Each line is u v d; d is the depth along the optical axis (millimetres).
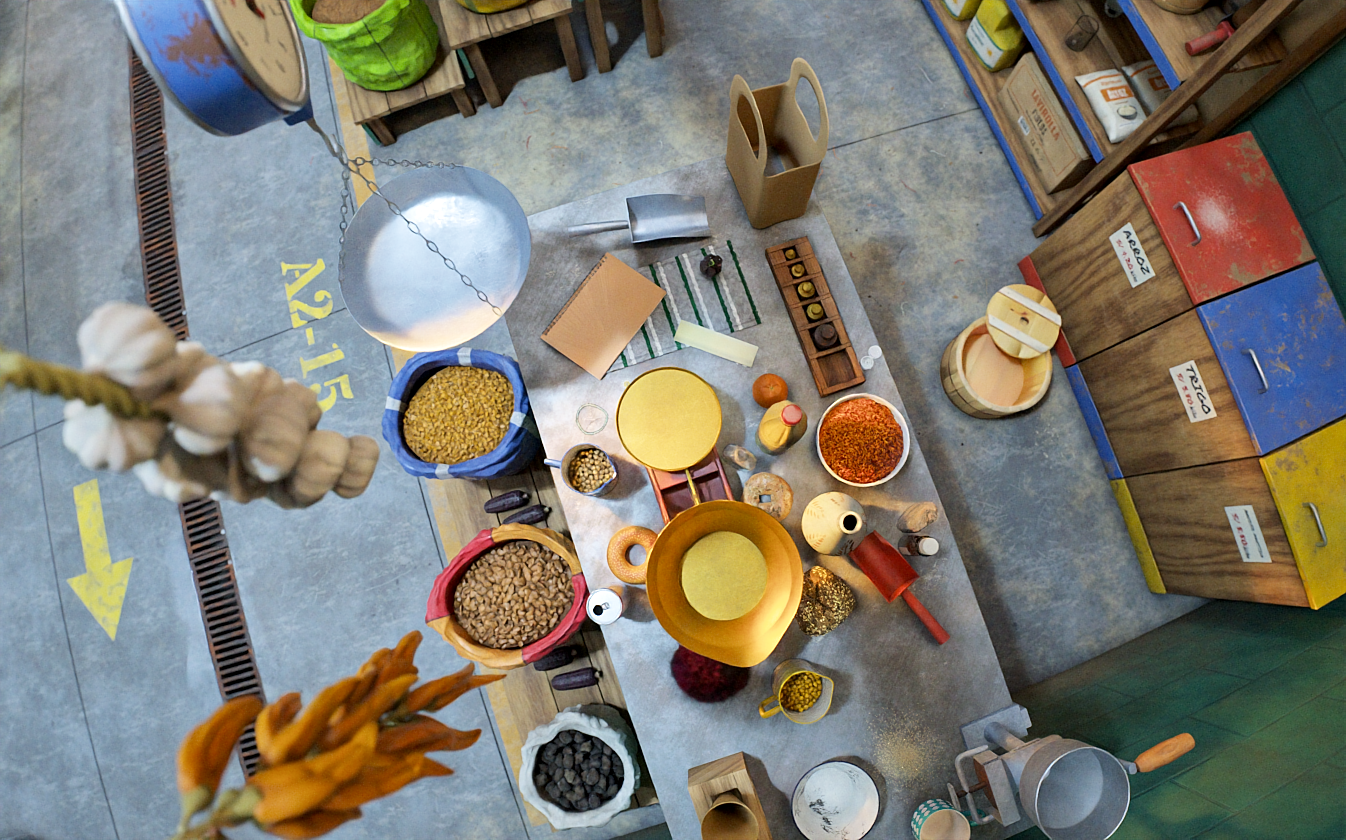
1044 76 1975
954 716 1174
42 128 2436
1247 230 1517
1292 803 942
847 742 1171
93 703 2020
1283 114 1548
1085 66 1826
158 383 336
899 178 2284
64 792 1964
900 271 2224
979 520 2075
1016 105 2134
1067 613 2016
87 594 2087
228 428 357
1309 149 1510
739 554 1115
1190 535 1766
